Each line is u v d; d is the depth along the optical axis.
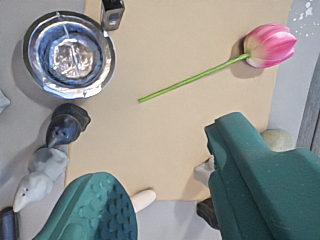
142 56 0.341
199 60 0.370
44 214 0.327
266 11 0.396
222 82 0.388
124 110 0.342
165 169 0.376
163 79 0.355
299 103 0.446
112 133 0.342
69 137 0.226
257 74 0.407
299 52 0.430
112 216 0.063
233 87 0.396
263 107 0.420
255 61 0.362
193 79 0.353
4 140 0.300
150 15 0.336
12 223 0.303
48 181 0.235
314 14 0.427
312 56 0.440
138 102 0.348
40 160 0.276
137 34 0.334
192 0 0.353
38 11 0.293
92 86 0.324
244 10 0.383
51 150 0.306
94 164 0.339
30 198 0.223
